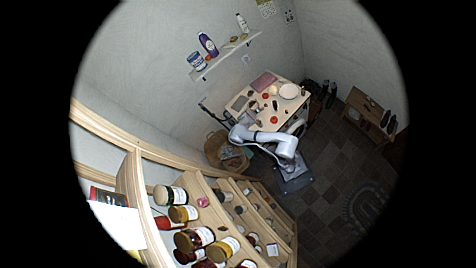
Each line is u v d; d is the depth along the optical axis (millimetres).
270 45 1165
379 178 769
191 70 911
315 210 1073
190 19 629
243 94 1204
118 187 260
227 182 765
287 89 1010
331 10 615
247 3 726
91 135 302
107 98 543
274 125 932
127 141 258
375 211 593
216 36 832
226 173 767
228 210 668
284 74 1594
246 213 620
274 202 1116
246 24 801
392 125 605
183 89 971
